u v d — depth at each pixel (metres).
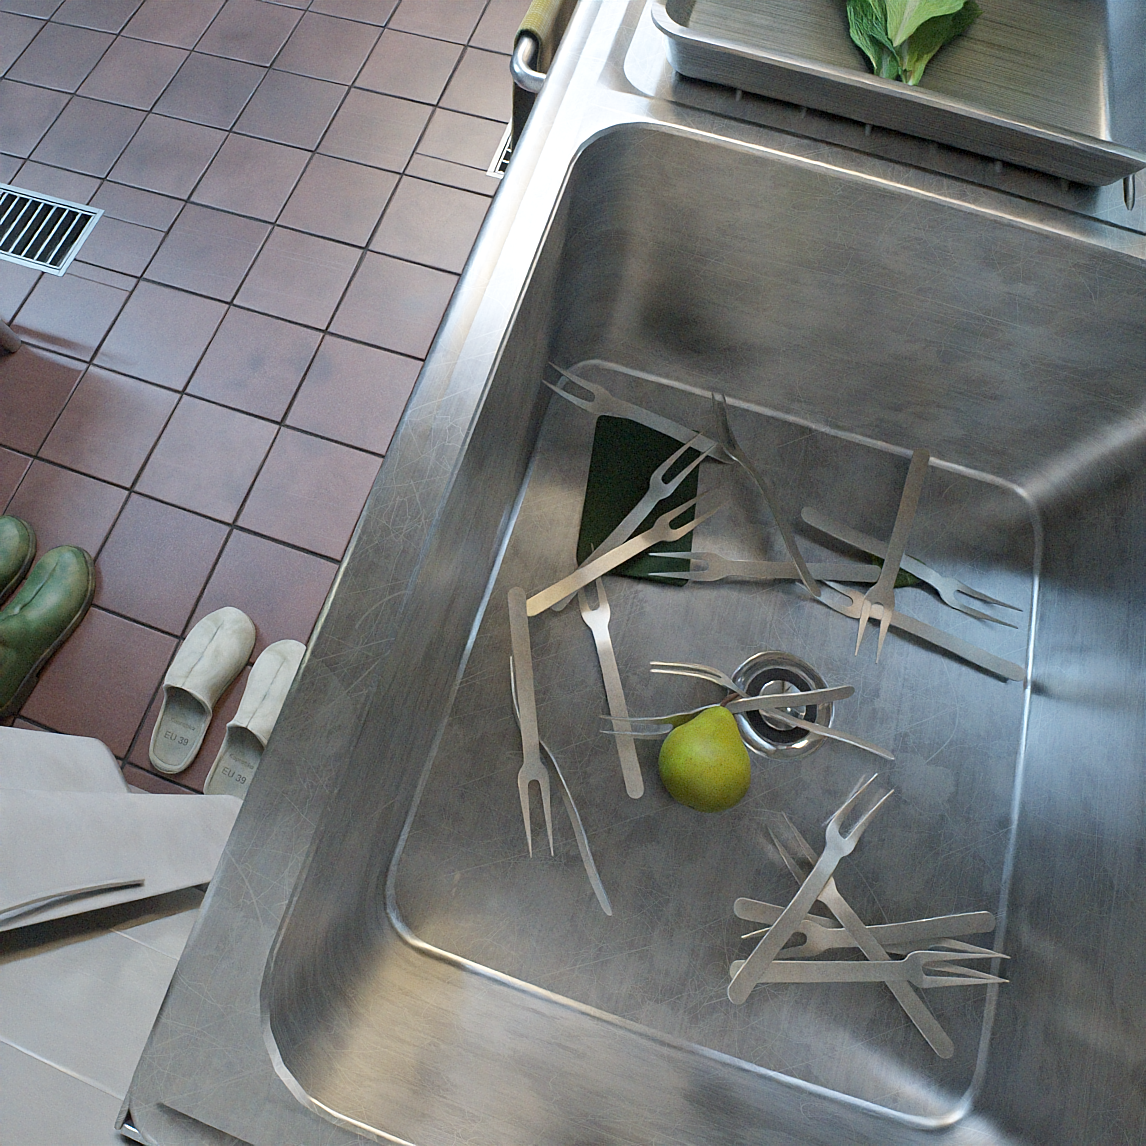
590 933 0.570
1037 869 0.552
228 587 1.255
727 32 0.527
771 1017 0.547
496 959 0.565
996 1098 0.507
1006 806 0.597
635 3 0.539
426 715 0.552
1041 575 0.663
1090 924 0.487
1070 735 0.567
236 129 1.621
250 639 1.198
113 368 1.410
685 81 0.516
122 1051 0.377
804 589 0.654
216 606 1.244
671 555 0.656
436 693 0.568
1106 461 0.605
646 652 0.648
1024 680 0.633
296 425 1.362
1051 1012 0.491
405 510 0.398
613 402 0.670
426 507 0.398
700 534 0.685
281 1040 0.321
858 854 0.587
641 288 0.639
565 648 0.650
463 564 0.517
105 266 1.495
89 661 1.212
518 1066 0.415
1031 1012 0.508
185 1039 0.311
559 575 0.673
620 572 0.665
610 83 0.507
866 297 0.562
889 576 0.650
